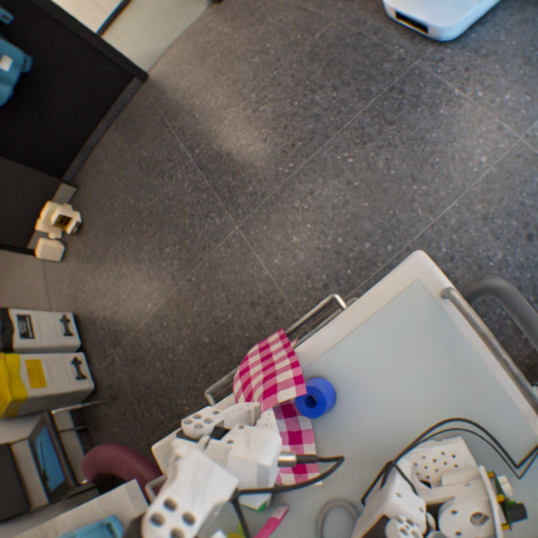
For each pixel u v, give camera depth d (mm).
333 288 1207
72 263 2203
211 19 1957
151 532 85
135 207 1895
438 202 1064
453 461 220
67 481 1118
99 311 1914
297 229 1325
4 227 2108
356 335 301
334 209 1261
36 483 1295
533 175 899
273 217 1391
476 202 995
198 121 1758
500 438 216
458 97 1071
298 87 1456
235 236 1471
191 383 1452
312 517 280
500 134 974
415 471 233
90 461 570
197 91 1827
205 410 202
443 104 1099
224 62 1766
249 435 177
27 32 1388
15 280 2873
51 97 1818
